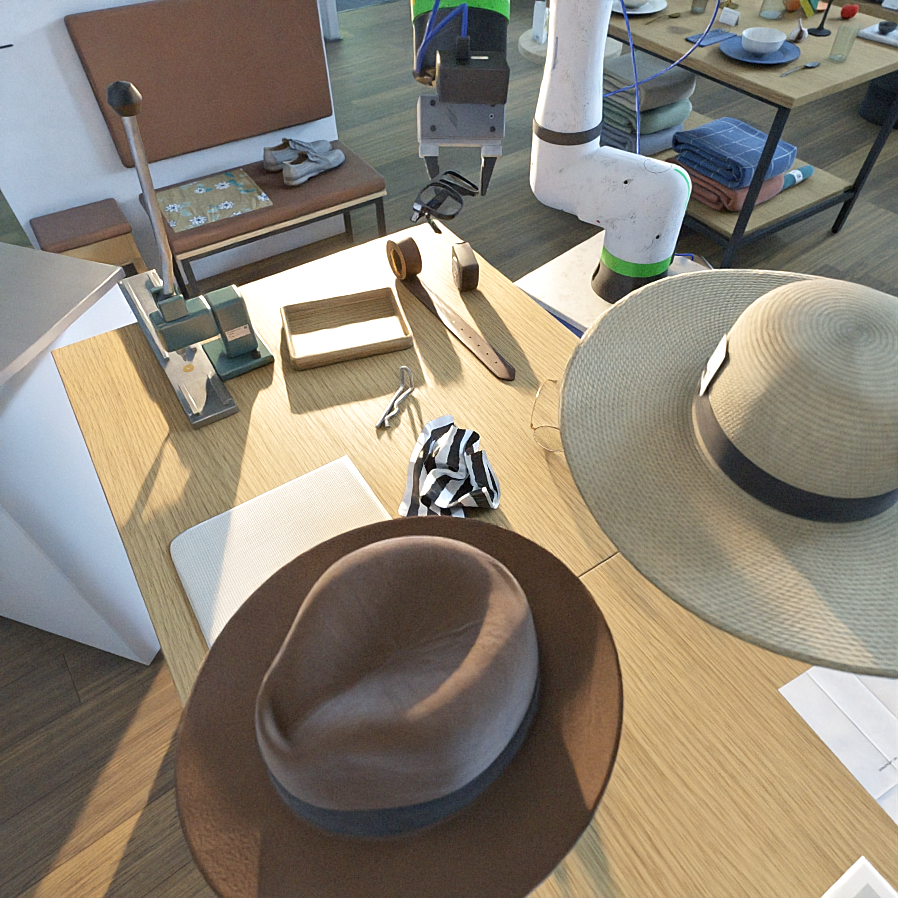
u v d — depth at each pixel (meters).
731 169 2.596
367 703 0.371
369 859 0.396
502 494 0.869
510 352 1.057
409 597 0.415
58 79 2.077
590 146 1.184
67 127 2.170
